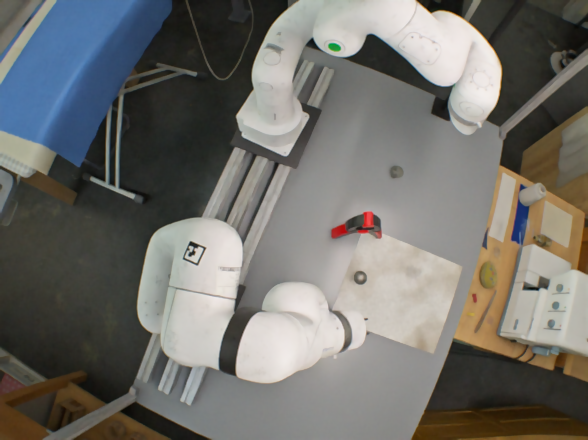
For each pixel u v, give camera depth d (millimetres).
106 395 1609
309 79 976
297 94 931
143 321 536
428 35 425
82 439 1374
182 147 1893
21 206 1814
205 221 407
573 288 757
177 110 1941
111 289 1729
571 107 1783
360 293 854
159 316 534
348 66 988
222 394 802
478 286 1026
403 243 880
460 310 850
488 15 2169
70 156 1069
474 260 876
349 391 808
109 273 1746
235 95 1962
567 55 2000
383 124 950
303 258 873
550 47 2133
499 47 2101
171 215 1815
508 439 1159
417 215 899
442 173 924
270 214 864
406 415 794
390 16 404
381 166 924
